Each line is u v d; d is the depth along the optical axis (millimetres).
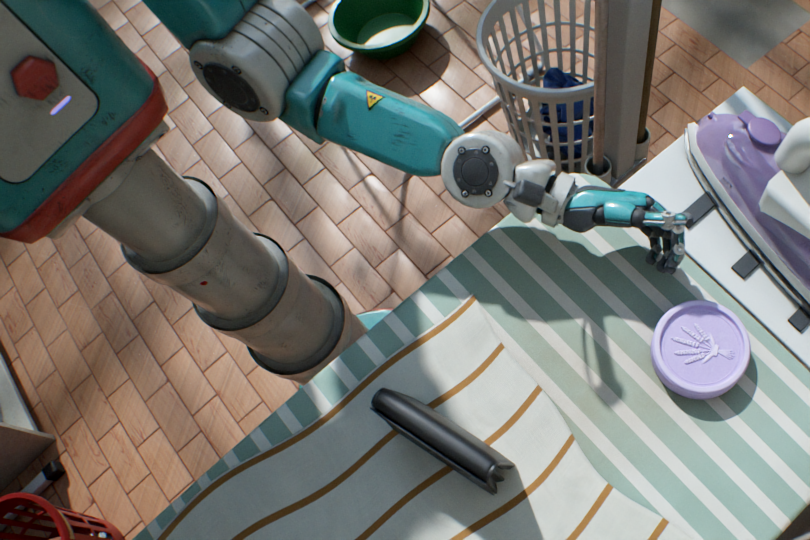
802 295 520
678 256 472
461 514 464
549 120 1355
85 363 1429
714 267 546
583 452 478
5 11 301
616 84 934
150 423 1380
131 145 439
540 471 473
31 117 355
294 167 1572
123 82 400
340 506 469
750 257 545
